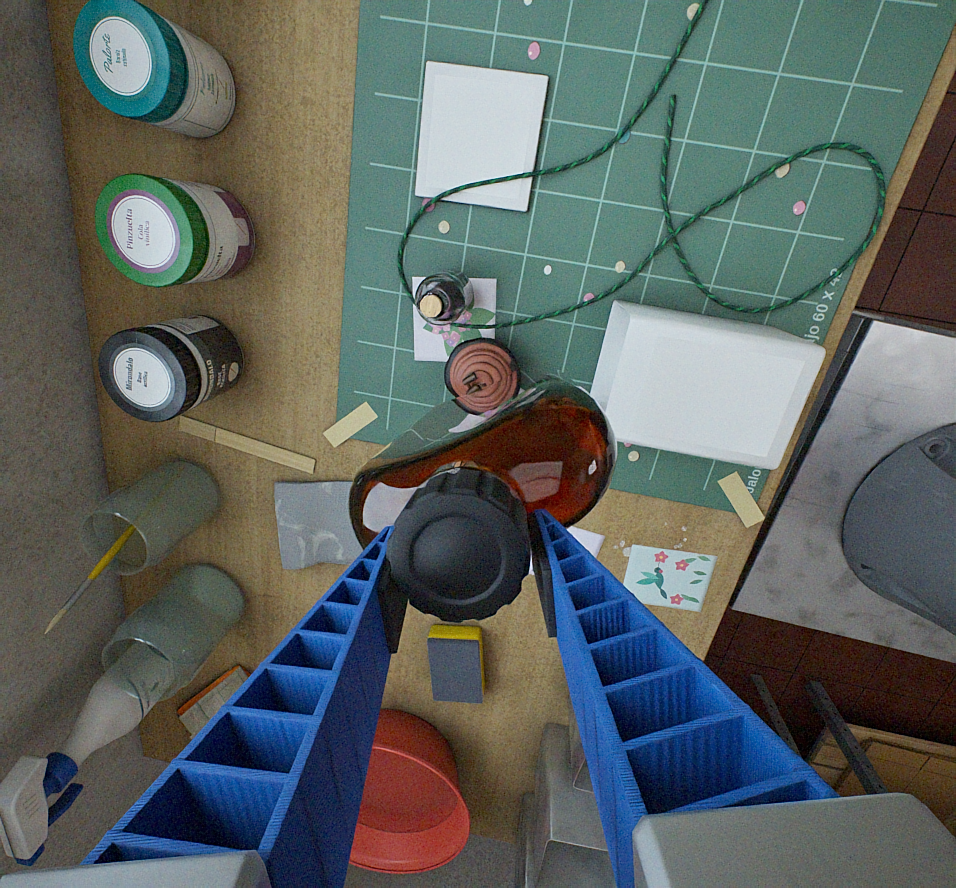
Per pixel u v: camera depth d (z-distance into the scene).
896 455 0.567
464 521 0.111
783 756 0.059
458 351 0.442
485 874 1.220
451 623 0.602
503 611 0.586
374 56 0.405
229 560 0.609
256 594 0.623
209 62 0.392
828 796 0.053
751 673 1.517
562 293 0.451
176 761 0.068
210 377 0.459
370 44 0.402
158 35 0.345
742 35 0.372
